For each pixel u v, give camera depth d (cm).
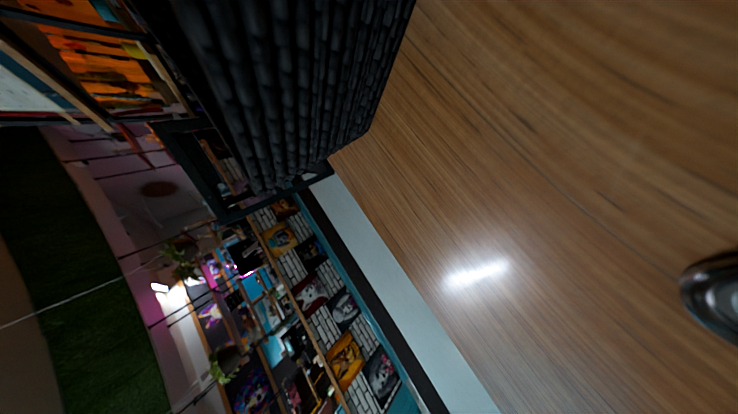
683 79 7.3
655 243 9.0
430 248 19.5
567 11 8.1
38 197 383.1
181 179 666.2
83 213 383.9
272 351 827.3
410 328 219.1
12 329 304.1
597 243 10.1
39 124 130.3
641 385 11.7
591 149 8.9
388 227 24.0
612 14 7.6
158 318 372.0
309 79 9.4
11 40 111.5
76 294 341.0
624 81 7.9
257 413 523.8
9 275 332.6
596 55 8.0
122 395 311.8
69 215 380.9
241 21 6.5
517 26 9.1
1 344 291.5
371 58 11.5
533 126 9.9
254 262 312.6
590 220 9.9
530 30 8.9
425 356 218.5
